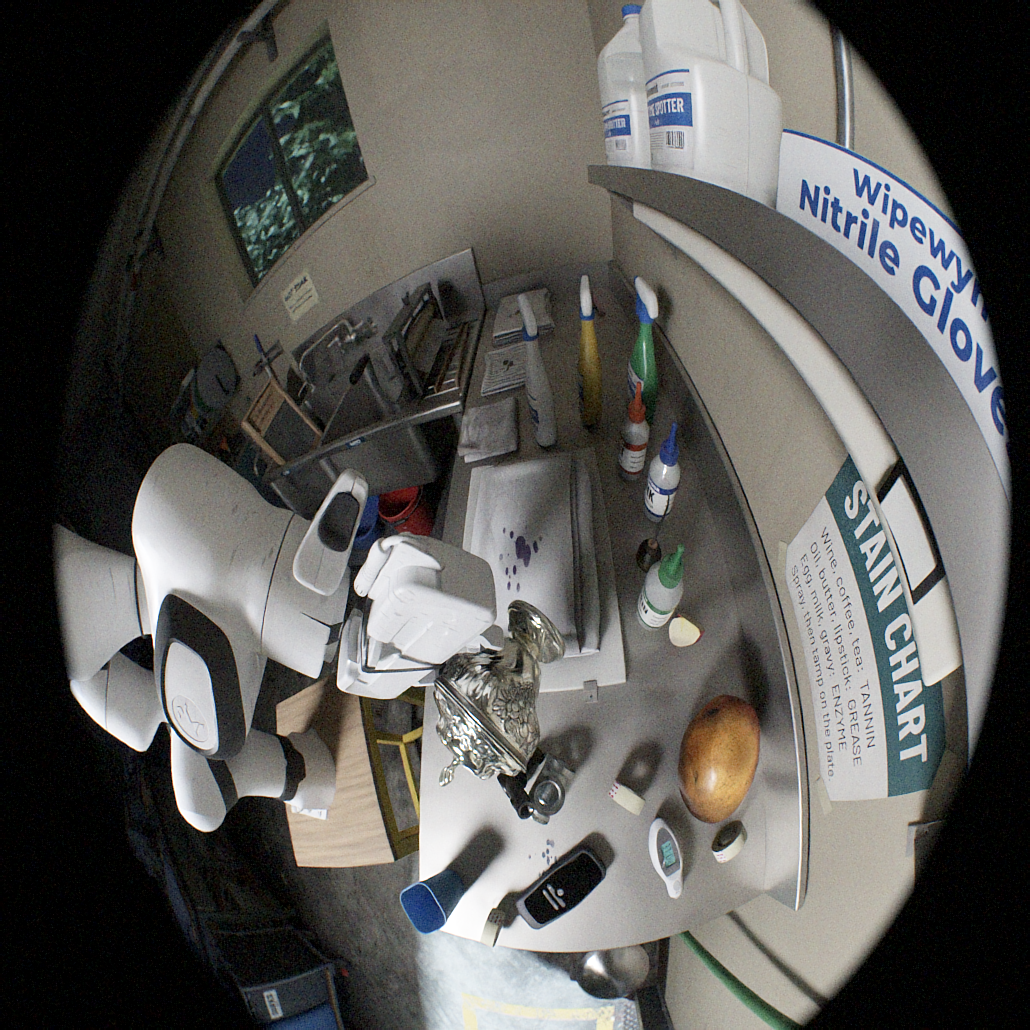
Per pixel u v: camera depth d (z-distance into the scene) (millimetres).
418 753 1119
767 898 144
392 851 335
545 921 217
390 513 1410
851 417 75
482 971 514
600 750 353
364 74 355
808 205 60
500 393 801
